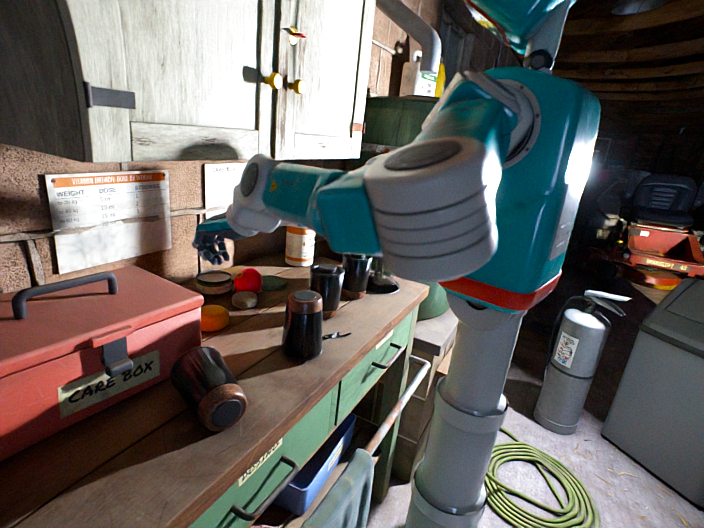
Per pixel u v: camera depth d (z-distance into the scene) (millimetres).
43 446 546
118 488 492
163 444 564
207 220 492
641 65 8220
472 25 2879
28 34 555
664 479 1774
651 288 4407
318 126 1042
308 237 1293
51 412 548
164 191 987
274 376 740
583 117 473
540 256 501
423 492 717
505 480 1676
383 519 1451
